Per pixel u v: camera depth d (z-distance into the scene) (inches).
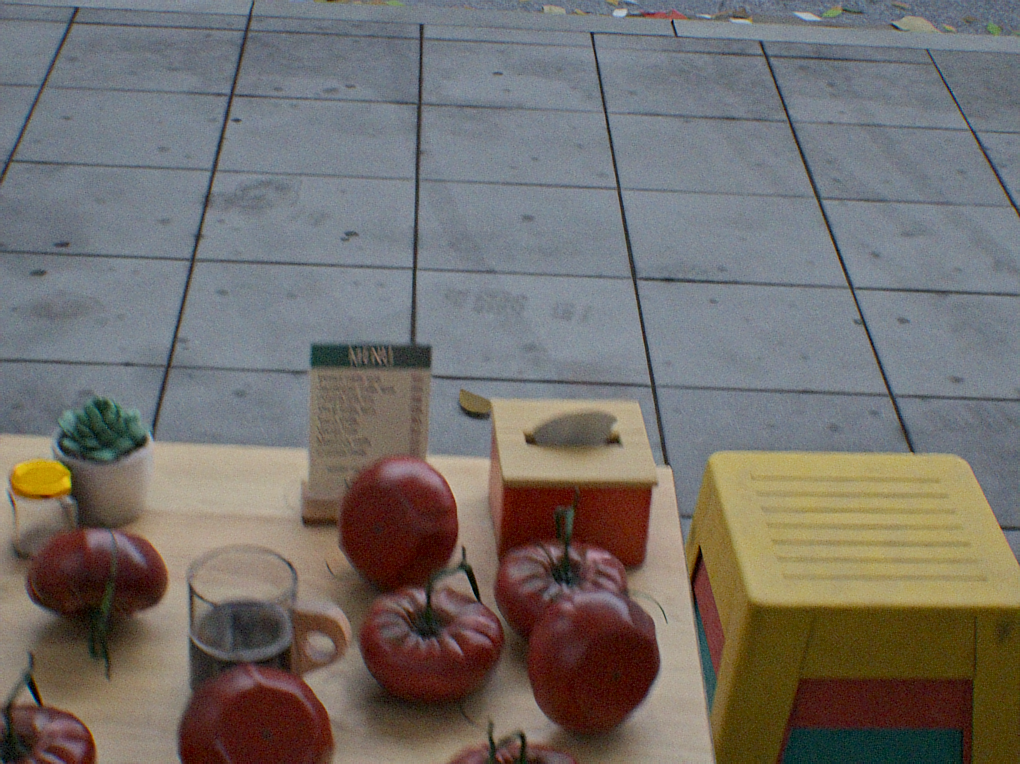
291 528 70.82
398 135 173.90
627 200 165.37
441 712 62.76
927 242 162.02
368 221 159.10
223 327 143.24
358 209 160.85
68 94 177.19
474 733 62.00
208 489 72.60
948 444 135.41
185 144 169.57
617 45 195.79
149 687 62.93
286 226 157.50
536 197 164.81
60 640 64.66
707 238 160.16
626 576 66.25
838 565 81.77
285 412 133.78
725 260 157.02
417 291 149.62
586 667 60.19
